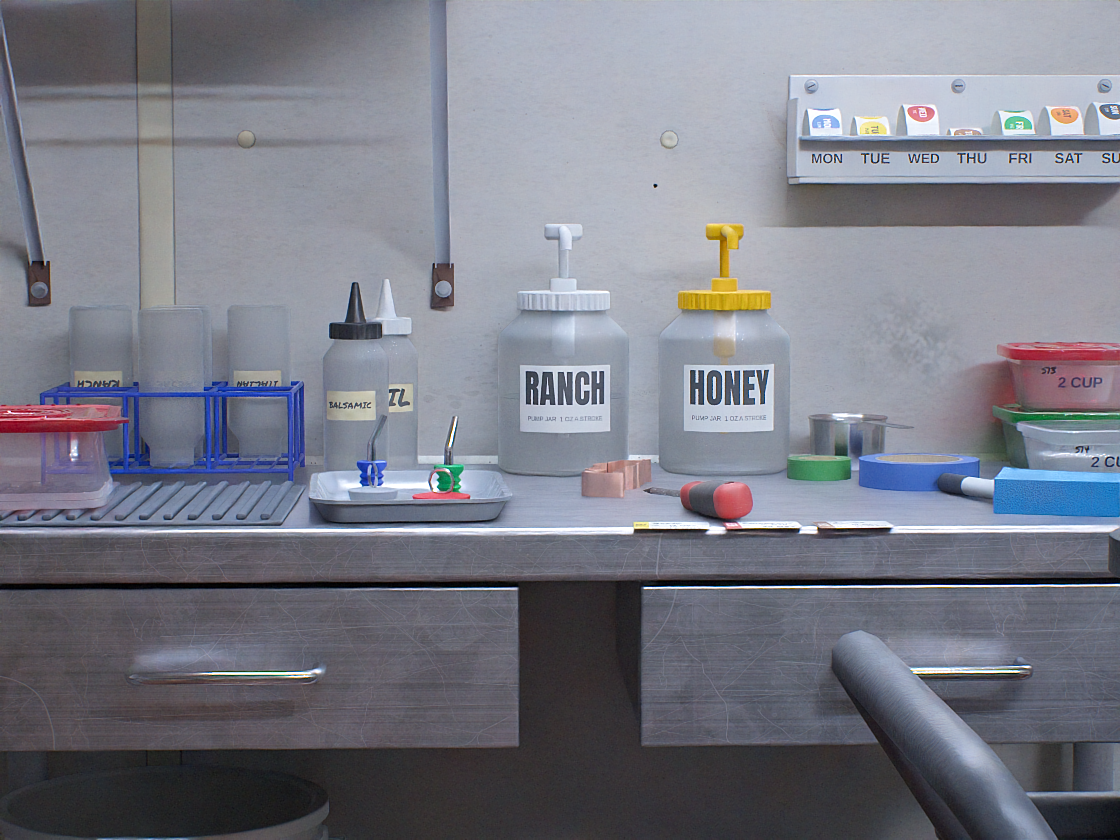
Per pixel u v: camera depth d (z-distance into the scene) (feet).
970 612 7.072
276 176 8.683
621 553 6.994
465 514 7.078
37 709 7.026
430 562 6.983
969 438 8.814
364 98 8.670
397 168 8.692
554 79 8.682
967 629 7.075
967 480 7.666
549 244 8.725
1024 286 8.778
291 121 8.670
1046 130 8.550
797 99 8.425
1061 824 4.719
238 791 8.144
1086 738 7.108
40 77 8.637
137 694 7.030
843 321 8.771
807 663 7.071
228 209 8.688
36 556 6.954
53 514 7.090
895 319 8.775
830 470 8.164
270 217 8.694
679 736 7.078
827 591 7.057
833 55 8.700
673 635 7.055
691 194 8.724
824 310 8.767
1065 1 8.706
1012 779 3.478
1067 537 7.022
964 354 8.791
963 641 7.077
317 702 7.044
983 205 8.753
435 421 8.762
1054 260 8.773
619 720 8.859
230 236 8.695
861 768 8.894
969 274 8.770
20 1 8.616
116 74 8.643
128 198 8.676
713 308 8.333
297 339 8.728
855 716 7.086
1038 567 7.027
